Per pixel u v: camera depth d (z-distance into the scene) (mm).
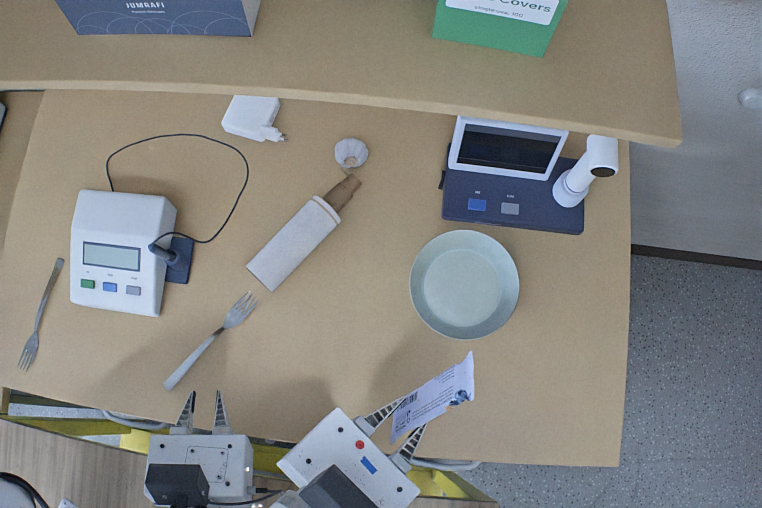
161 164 996
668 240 1756
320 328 943
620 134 650
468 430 914
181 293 948
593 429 918
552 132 866
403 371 932
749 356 1856
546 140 882
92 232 890
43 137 1003
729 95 951
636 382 1830
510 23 607
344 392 922
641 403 1815
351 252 971
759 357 1856
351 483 608
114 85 647
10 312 929
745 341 1868
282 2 665
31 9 661
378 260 970
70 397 902
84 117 1013
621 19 676
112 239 891
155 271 901
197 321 939
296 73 644
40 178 985
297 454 674
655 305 1888
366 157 976
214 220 977
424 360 937
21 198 976
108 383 911
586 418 922
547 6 567
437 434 912
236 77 641
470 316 941
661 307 1887
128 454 933
